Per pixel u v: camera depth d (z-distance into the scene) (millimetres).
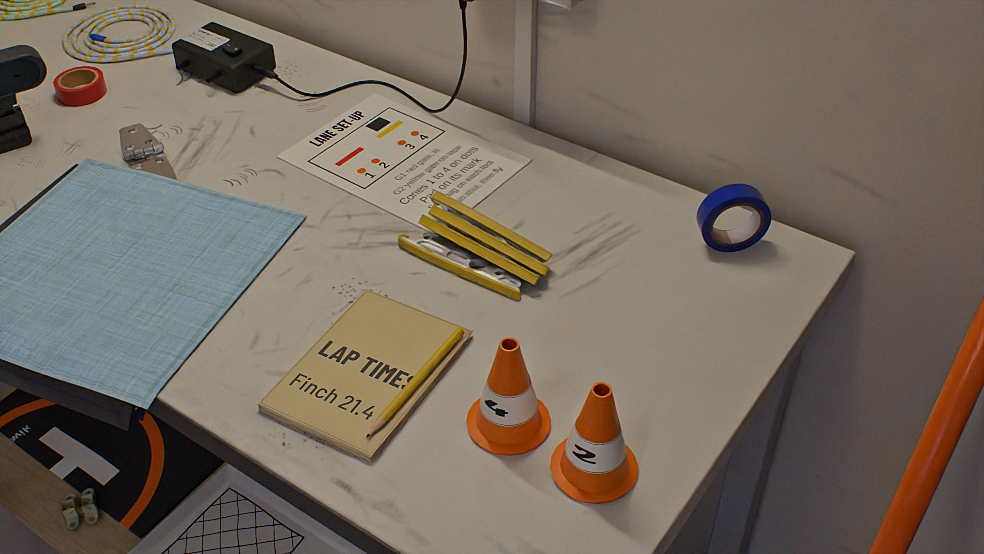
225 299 890
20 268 922
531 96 1085
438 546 709
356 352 836
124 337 856
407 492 743
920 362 989
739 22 903
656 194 1003
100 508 1478
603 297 895
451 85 1157
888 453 1077
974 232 880
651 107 1011
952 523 1078
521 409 755
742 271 919
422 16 1124
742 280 910
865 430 1079
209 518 1463
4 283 904
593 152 1056
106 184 1015
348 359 831
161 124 1100
